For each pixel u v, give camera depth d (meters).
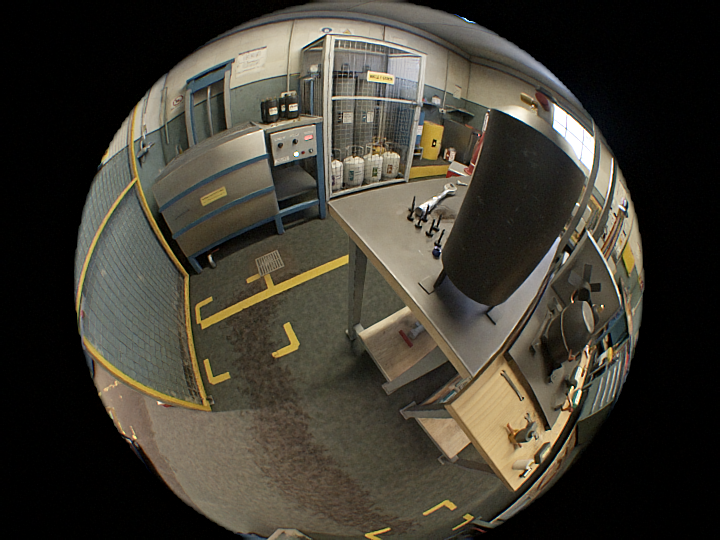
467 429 0.327
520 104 1.216
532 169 0.118
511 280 0.227
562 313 0.339
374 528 0.339
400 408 0.936
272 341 1.130
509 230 0.183
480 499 0.372
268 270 1.437
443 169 2.579
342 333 1.193
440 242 0.439
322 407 0.926
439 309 0.346
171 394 0.536
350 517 0.433
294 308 1.272
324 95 1.070
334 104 1.514
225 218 1.233
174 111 0.556
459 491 0.507
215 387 0.893
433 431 0.694
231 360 1.021
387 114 2.037
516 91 1.034
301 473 0.654
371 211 0.503
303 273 1.438
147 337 0.552
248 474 0.565
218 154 0.851
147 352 0.499
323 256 1.539
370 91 1.438
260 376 0.992
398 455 0.759
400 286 0.381
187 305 1.145
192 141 0.949
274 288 1.352
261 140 0.966
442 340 0.323
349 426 0.869
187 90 0.407
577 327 0.251
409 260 0.410
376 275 1.456
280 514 0.363
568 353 0.268
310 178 1.673
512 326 0.324
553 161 0.089
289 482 0.595
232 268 1.438
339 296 1.342
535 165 0.112
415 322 1.036
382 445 0.802
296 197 2.034
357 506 0.511
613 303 0.187
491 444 0.281
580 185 0.082
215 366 0.976
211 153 0.811
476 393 0.378
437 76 1.583
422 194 0.578
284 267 1.463
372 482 0.644
